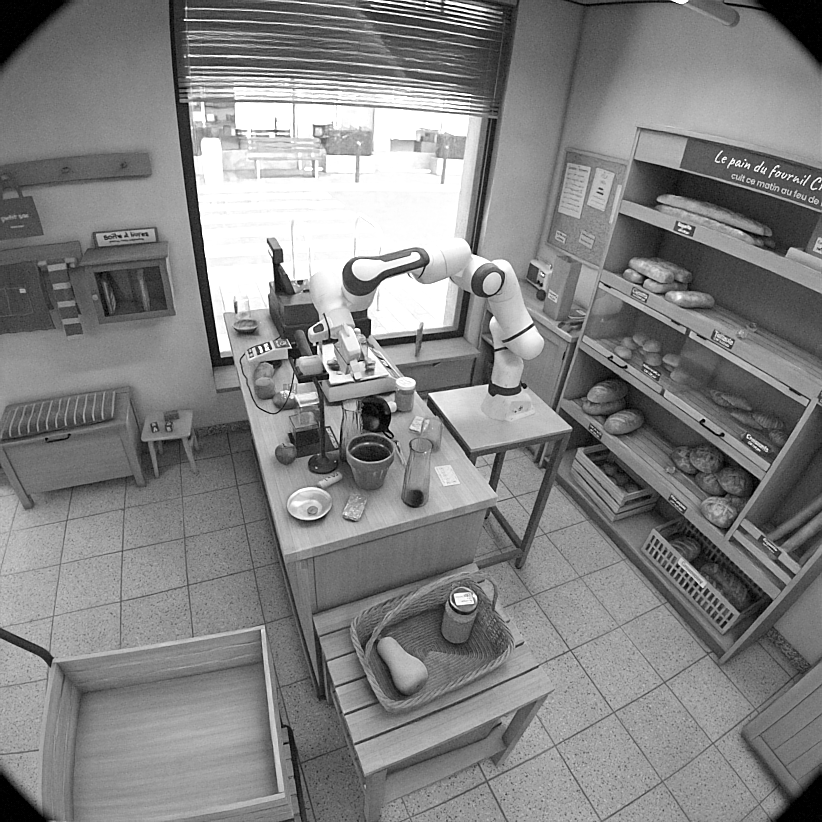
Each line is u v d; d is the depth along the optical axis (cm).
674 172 206.8
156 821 78.1
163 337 251.9
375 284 121.3
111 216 208.8
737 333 173.5
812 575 168.4
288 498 134.3
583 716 174.9
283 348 189.8
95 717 106.4
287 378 187.6
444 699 122.0
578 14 237.2
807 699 135.1
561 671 190.2
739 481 197.1
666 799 149.0
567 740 167.1
